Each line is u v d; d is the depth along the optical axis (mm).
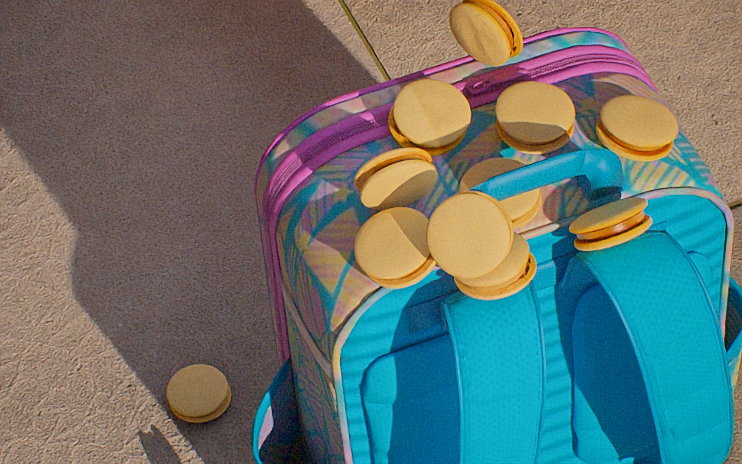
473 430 1323
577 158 1318
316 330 1390
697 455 1440
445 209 1293
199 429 1751
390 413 1413
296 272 1403
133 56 2013
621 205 1327
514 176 1309
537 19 2013
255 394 1769
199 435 1747
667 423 1386
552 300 1409
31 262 1868
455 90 1397
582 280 1377
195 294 1836
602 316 1420
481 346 1305
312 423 1547
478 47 1420
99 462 1736
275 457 1619
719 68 1962
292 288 1430
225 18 2037
